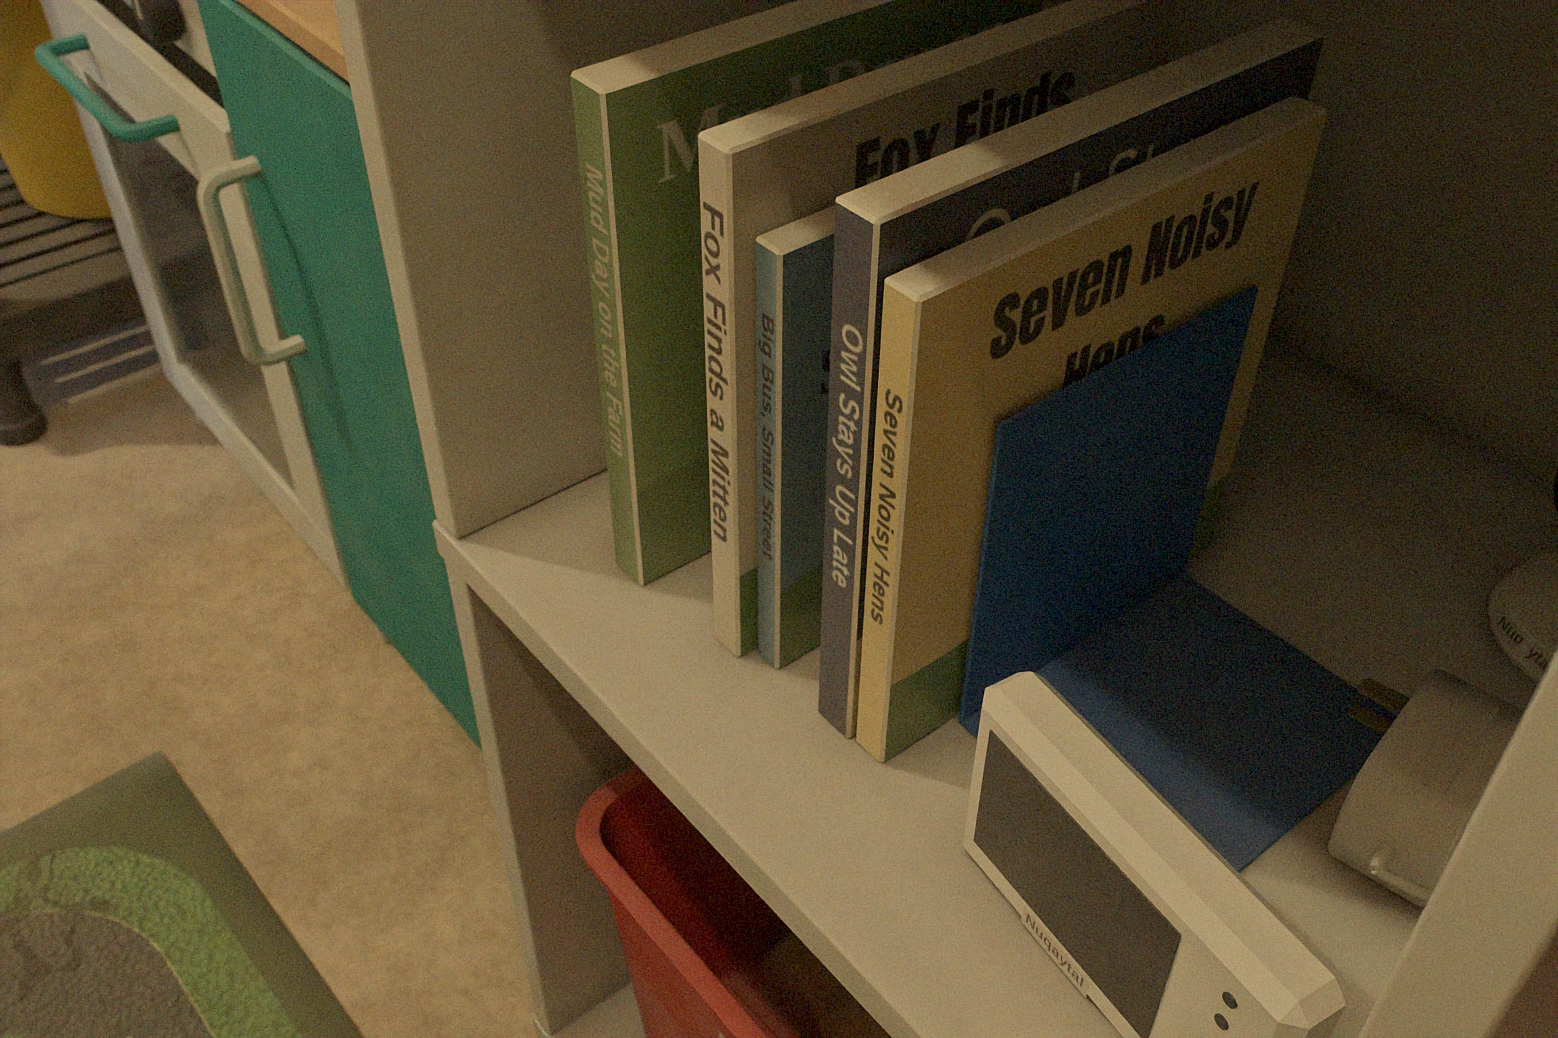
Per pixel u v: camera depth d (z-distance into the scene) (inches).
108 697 42.18
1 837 38.18
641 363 19.20
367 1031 34.28
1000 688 16.18
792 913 17.75
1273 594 21.65
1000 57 17.45
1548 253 22.18
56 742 40.90
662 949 24.91
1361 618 21.28
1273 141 17.23
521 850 27.77
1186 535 21.19
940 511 16.76
